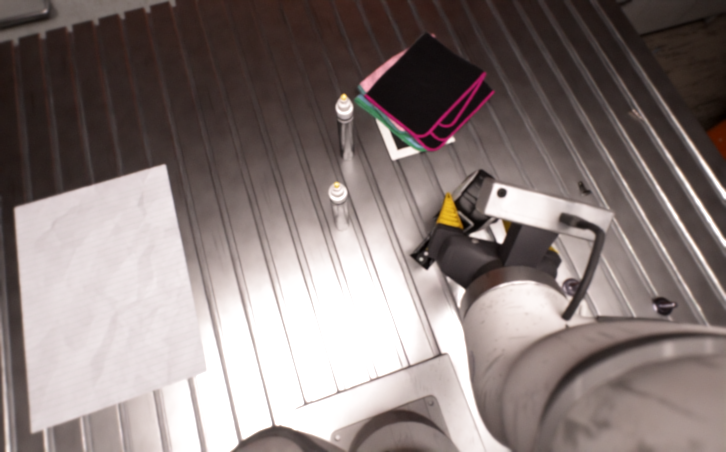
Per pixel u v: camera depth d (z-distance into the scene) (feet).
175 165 1.835
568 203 0.888
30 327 1.606
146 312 1.628
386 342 1.600
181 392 1.537
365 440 1.219
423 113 1.822
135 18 2.095
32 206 1.766
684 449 0.250
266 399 1.536
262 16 2.106
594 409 0.352
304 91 1.964
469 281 1.070
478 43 2.063
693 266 1.707
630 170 1.845
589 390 0.373
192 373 1.558
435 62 1.905
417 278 1.681
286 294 1.656
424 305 1.647
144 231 1.735
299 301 1.648
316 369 1.567
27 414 1.509
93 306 1.634
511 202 0.894
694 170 1.847
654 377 0.320
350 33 2.076
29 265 1.684
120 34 2.063
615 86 1.987
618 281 1.684
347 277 1.680
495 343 0.740
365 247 1.762
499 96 1.964
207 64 2.009
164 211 1.764
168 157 1.847
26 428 1.494
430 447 1.211
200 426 1.527
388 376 1.506
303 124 1.906
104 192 1.790
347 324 1.621
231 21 2.144
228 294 1.654
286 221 1.755
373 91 1.868
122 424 1.509
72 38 2.101
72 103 1.932
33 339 1.592
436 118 1.821
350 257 1.707
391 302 1.650
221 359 1.585
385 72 1.871
